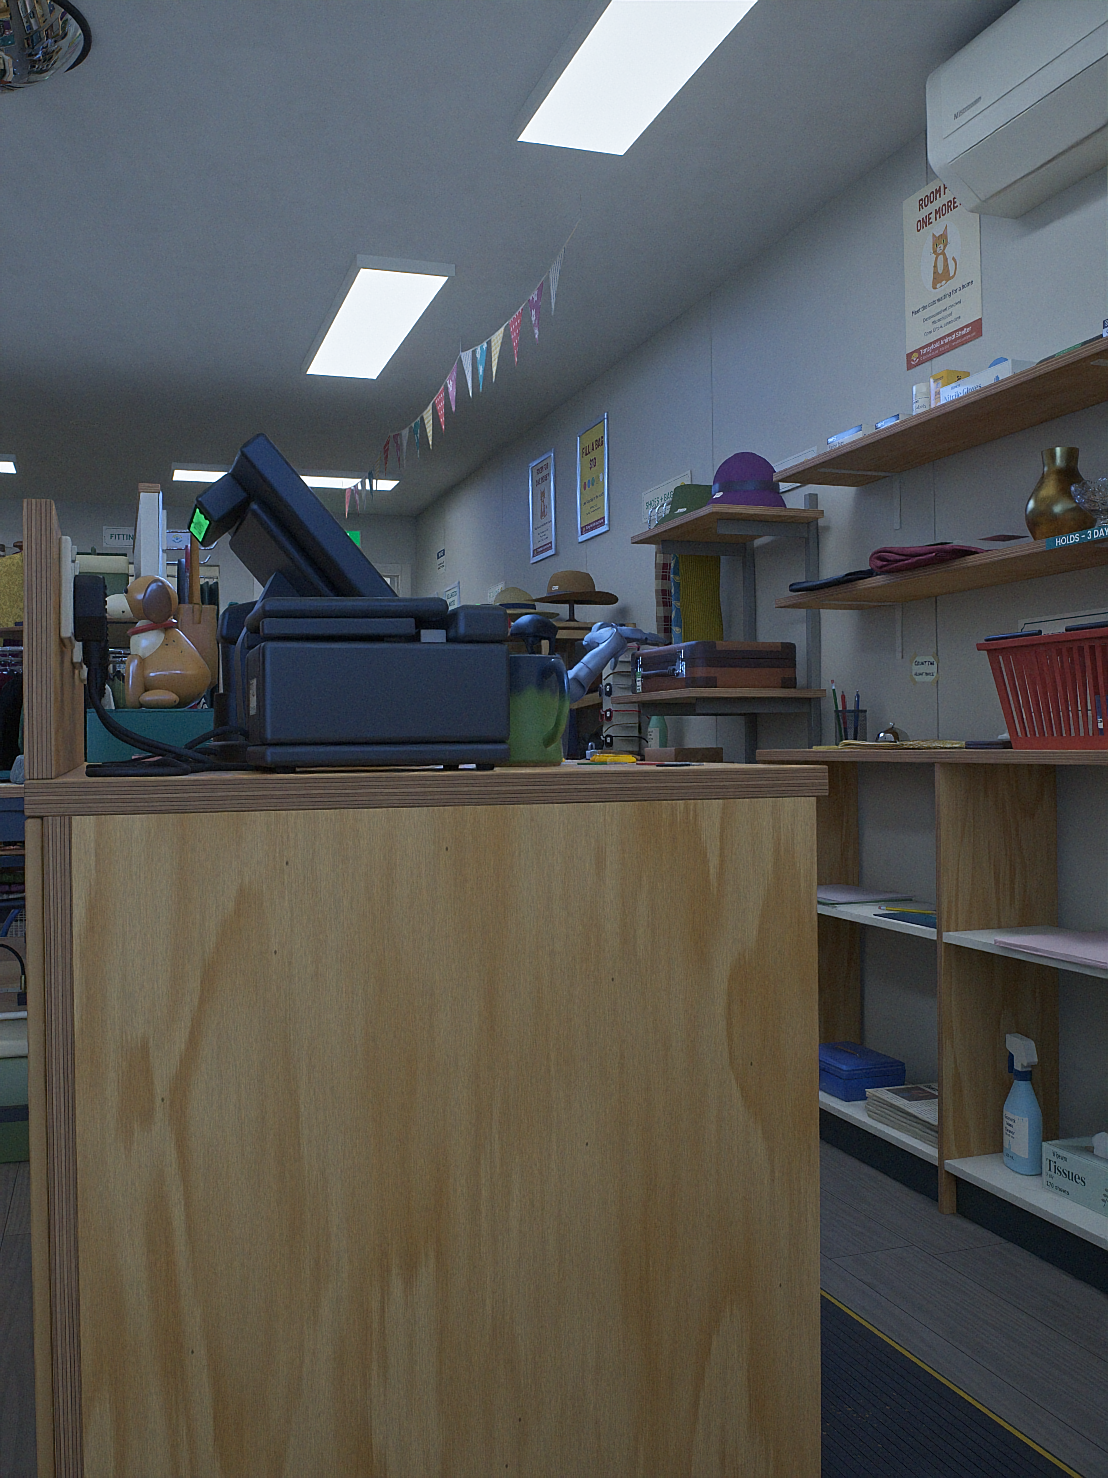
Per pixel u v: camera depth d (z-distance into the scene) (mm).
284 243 3792
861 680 3410
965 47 2616
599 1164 1006
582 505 5404
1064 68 2345
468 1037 974
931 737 3119
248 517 1259
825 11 2597
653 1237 1019
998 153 2576
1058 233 2673
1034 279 2747
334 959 944
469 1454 970
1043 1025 2663
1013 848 2645
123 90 2877
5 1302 2206
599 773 1010
